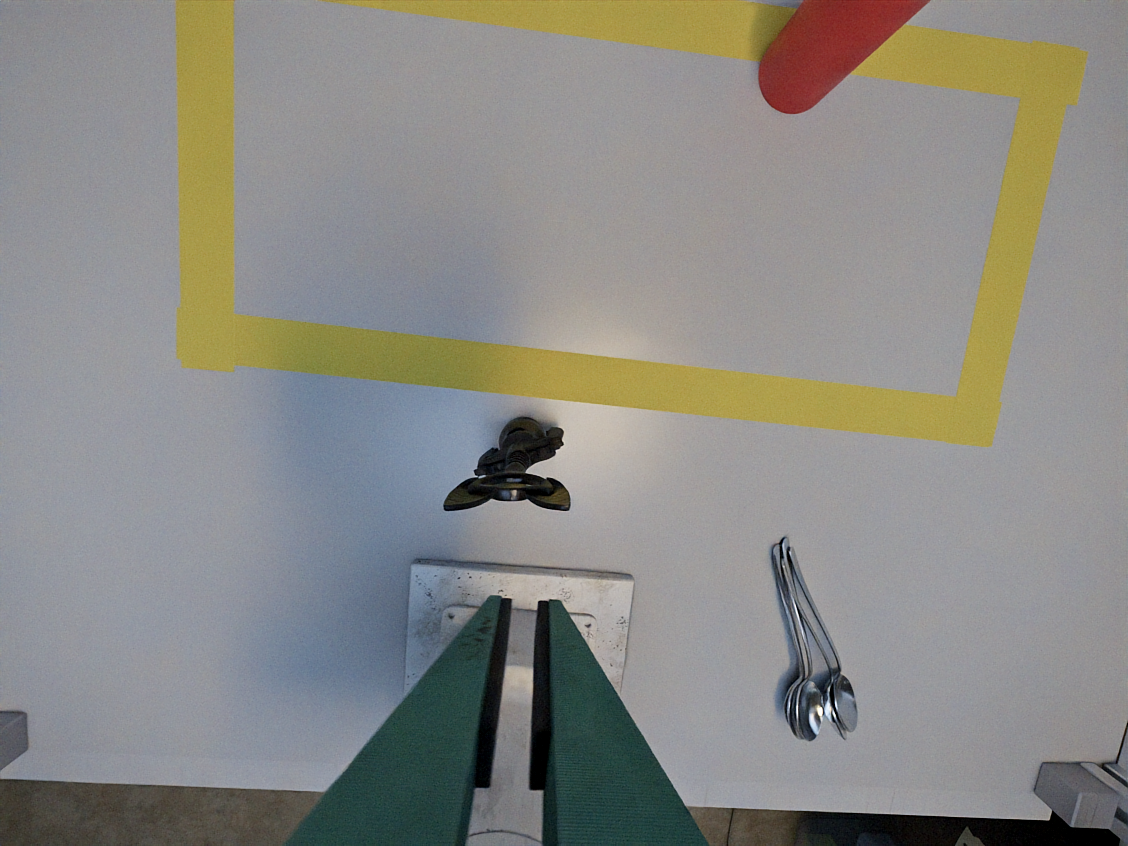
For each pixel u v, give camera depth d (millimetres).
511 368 396
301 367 387
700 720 452
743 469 419
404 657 427
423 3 355
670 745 454
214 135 360
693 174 382
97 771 430
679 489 419
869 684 456
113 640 411
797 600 420
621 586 415
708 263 393
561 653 73
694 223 388
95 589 404
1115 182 402
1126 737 479
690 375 405
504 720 317
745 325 402
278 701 427
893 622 448
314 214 371
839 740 463
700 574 431
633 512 420
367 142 366
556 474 411
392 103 363
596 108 372
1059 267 409
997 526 440
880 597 444
